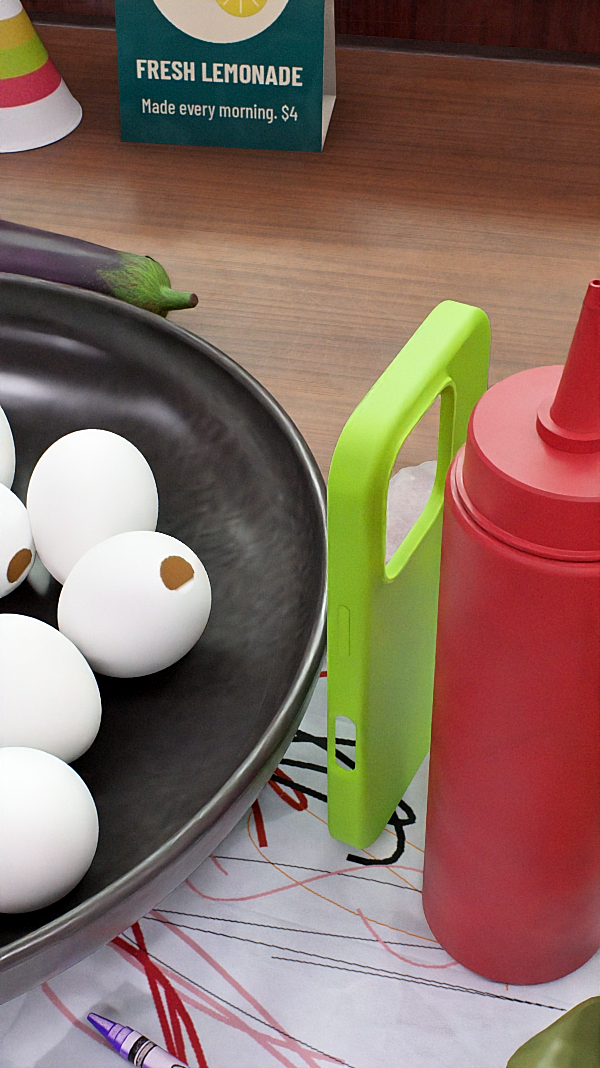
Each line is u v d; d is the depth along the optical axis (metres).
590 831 0.370
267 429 0.514
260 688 0.456
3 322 0.577
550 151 0.752
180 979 0.418
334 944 0.425
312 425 0.596
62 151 0.759
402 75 0.814
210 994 0.415
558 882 0.382
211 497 0.526
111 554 0.454
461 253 0.685
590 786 0.357
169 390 0.551
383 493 0.351
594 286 0.292
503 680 0.336
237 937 0.428
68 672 0.438
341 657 0.386
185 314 0.653
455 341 0.373
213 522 0.520
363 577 0.365
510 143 0.758
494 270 0.675
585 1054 0.361
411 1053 0.401
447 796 0.380
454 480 0.329
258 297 0.662
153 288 0.607
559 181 0.730
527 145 0.757
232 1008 0.411
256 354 0.631
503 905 0.390
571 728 0.341
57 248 0.616
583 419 0.309
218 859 0.447
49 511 0.491
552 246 0.688
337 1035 0.405
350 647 0.382
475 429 0.317
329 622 0.380
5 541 0.488
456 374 0.378
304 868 0.444
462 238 0.694
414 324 0.645
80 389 0.567
